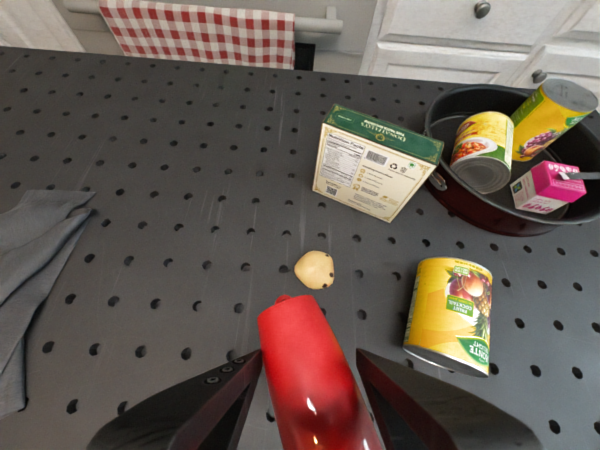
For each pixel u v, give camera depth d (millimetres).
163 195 365
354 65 670
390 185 298
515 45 641
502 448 53
